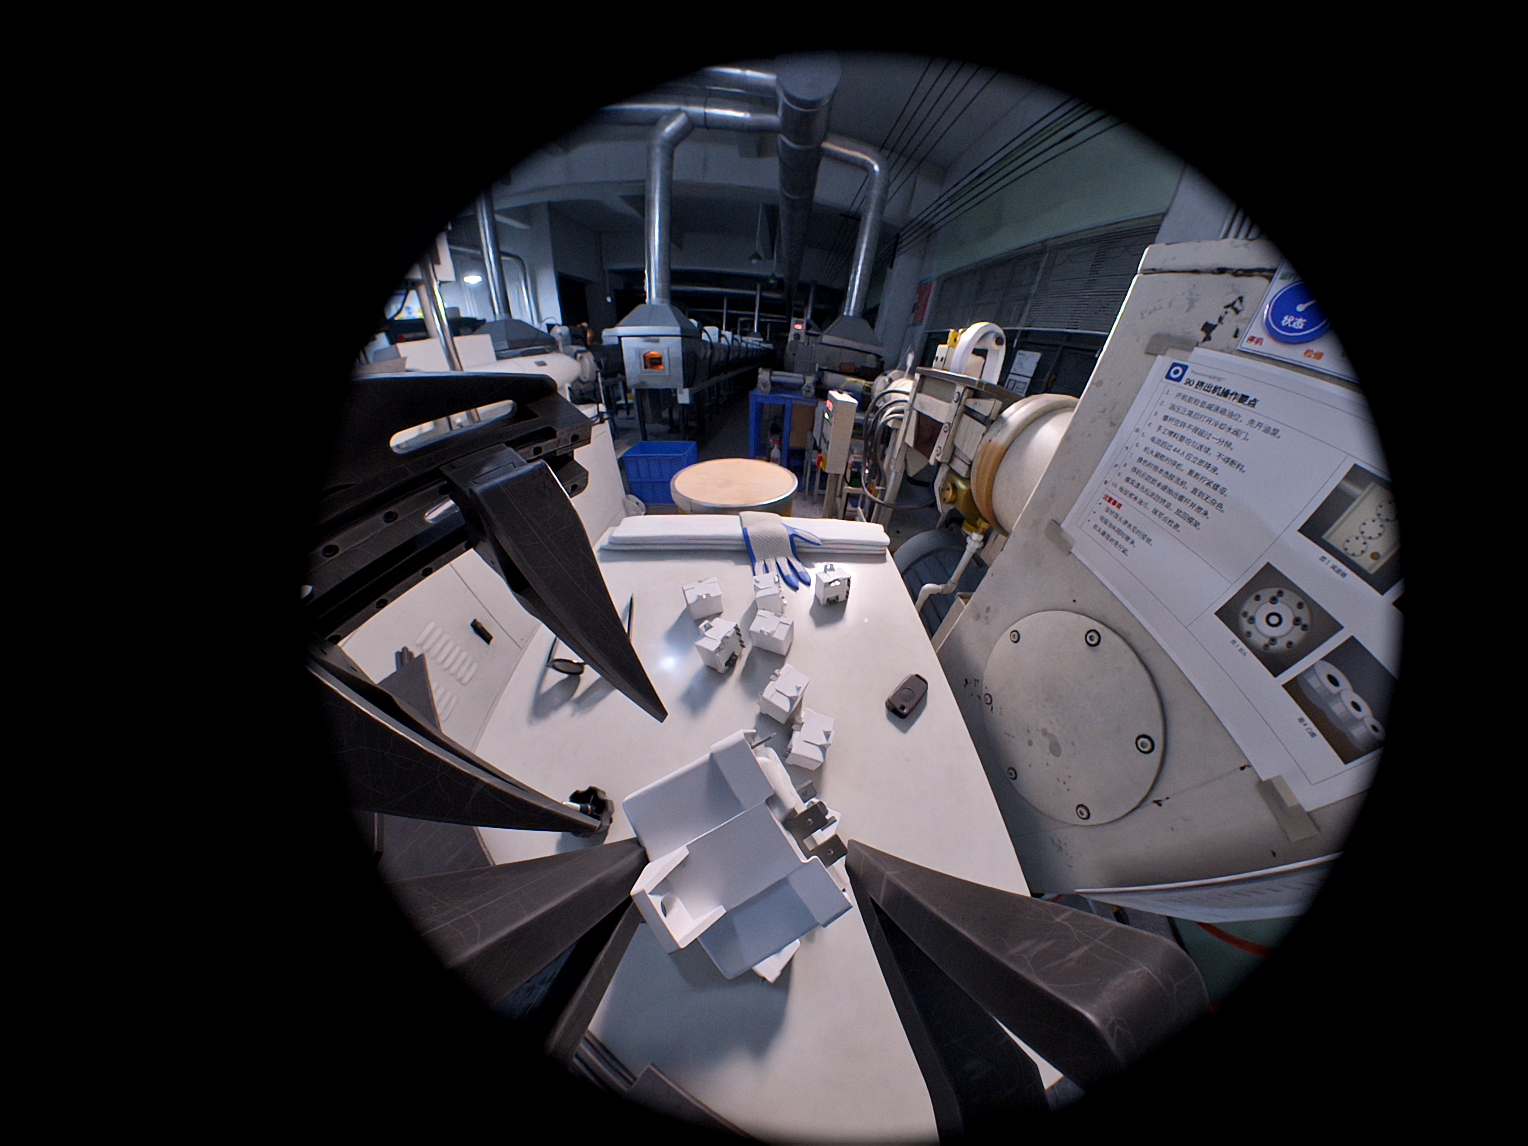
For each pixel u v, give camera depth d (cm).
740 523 56.1
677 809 5.4
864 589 54.0
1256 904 8.4
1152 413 17.2
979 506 62.4
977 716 42.0
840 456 114.5
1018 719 33.3
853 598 51.6
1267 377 8.8
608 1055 7.5
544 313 355.3
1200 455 14.3
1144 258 13.4
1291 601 9.5
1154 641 18.8
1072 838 23.5
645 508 162.2
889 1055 11.5
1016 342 198.0
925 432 78.7
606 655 6.0
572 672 29.8
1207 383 12.5
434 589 42.6
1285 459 9.1
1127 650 20.8
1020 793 31.3
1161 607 18.3
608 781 23.4
